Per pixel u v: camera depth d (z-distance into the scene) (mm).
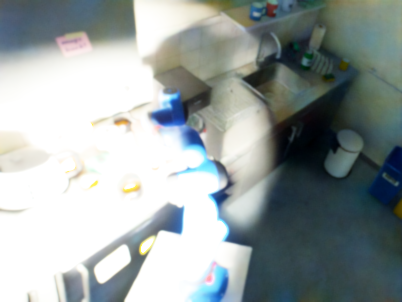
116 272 1698
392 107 3035
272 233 2602
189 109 1738
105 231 1444
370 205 3079
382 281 2573
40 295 1462
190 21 1939
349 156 2997
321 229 2749
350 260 2623
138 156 1743
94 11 1157
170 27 1841
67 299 1540
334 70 2937
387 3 2681
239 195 2549
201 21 1995
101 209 1504
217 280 1498
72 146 1693
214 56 2272
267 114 2258
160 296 1474
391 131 3146
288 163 3170
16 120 1550
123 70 1372
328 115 3235
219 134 2006
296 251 2550
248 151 2204
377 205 3102
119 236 1526
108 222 1471
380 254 2737
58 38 1129
